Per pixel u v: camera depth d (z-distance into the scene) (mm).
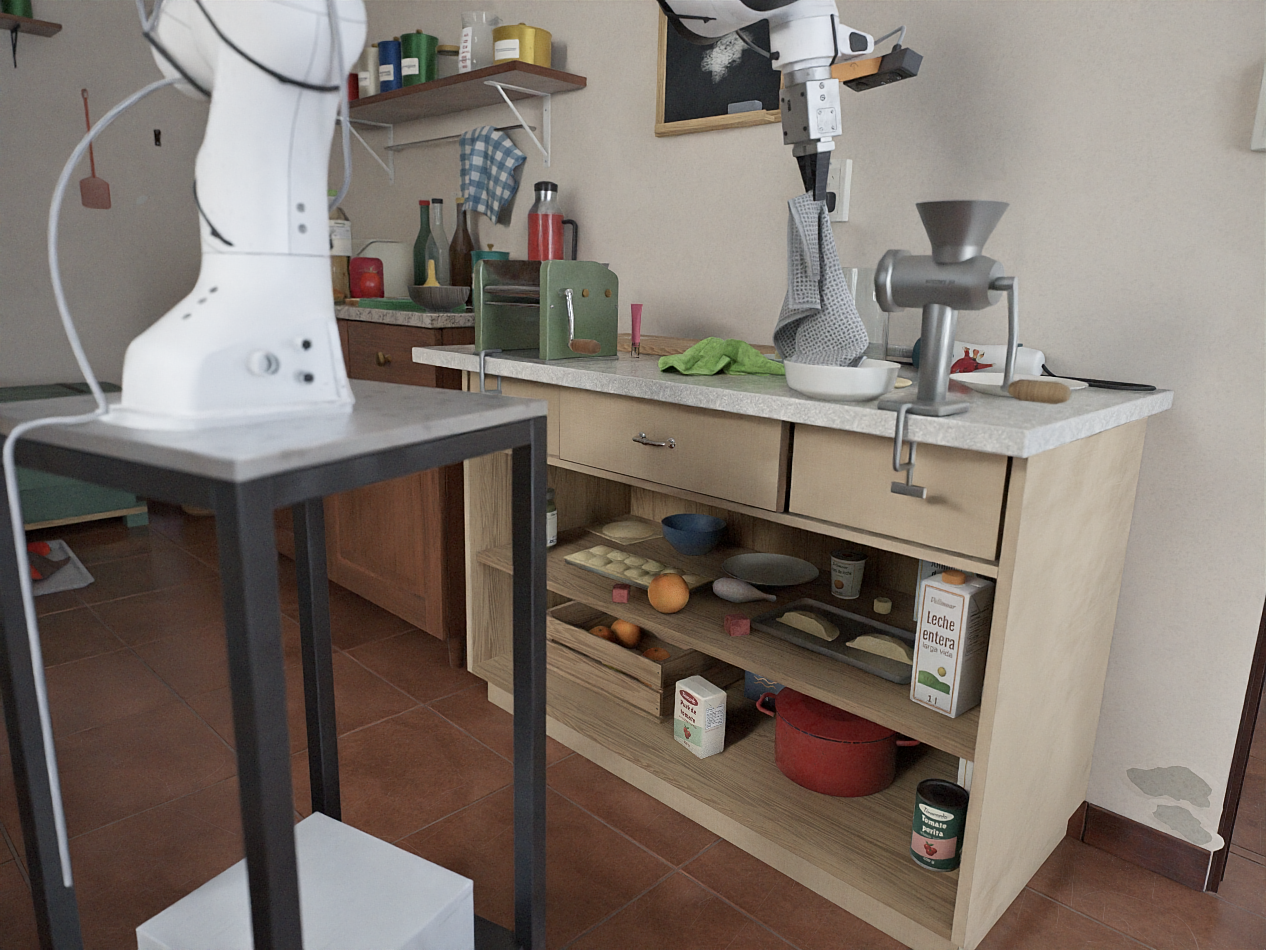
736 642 1426
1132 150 1313
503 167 2276
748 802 1432
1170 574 1360
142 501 3184
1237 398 1265
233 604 619
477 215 2474
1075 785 1430
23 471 2902
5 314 3160
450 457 786
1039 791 1280
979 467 1043
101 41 3223
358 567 2273
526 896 1024
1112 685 1444
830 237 1170
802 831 1360
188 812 1523
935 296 988
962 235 954
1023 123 1416
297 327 768
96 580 2628
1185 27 1244
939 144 1518
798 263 1159
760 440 1239
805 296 1157
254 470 602
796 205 1151
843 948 1251
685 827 1519
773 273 1798
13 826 1472
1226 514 1295
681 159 1925
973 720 1190
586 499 2069
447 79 2120
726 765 1539
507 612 1952
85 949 1212
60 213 3226
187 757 1693
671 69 1895
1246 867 1451
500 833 1488
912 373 1458
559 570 1752
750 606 1586
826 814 1405
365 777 1643
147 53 3336
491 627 1926
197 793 1579
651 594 1521
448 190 2554
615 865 1415
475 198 2372
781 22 1077
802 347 1219
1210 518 1310
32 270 3195
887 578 1702
